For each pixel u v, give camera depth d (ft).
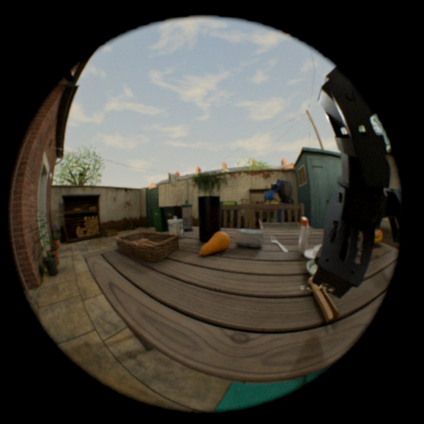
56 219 4.822
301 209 3.759
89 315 1.169
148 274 0.771
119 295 0.463
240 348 0.212
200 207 1.560
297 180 7.612
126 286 0.572
